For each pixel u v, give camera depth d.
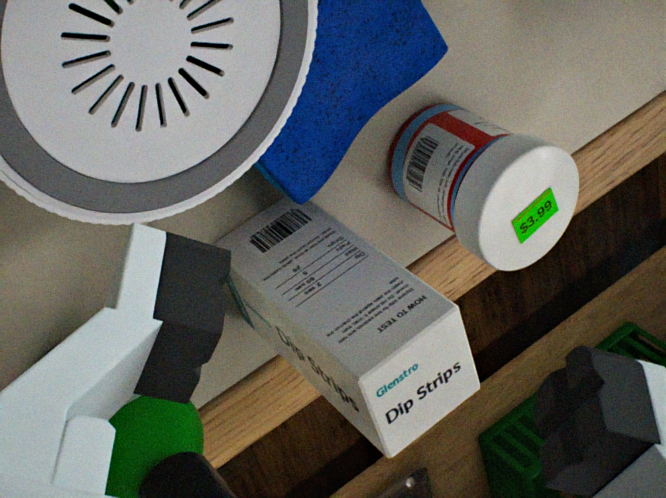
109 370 0.122
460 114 0.491
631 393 0.154
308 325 0.408
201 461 0.380
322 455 1.985
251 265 0.446
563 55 0.544
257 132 0.309
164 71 0.284
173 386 0.142
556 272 2.159
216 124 0.301
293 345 0.436
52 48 0.263
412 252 0.543
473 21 0.498
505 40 0.516
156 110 0.288
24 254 0.415
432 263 0.555
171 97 0.289
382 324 0.396
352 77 0.436
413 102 0.498
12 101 0.263
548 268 2.138
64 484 0.110
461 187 0.456
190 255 0.140
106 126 0.281
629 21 0.562
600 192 0.613
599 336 1.984
